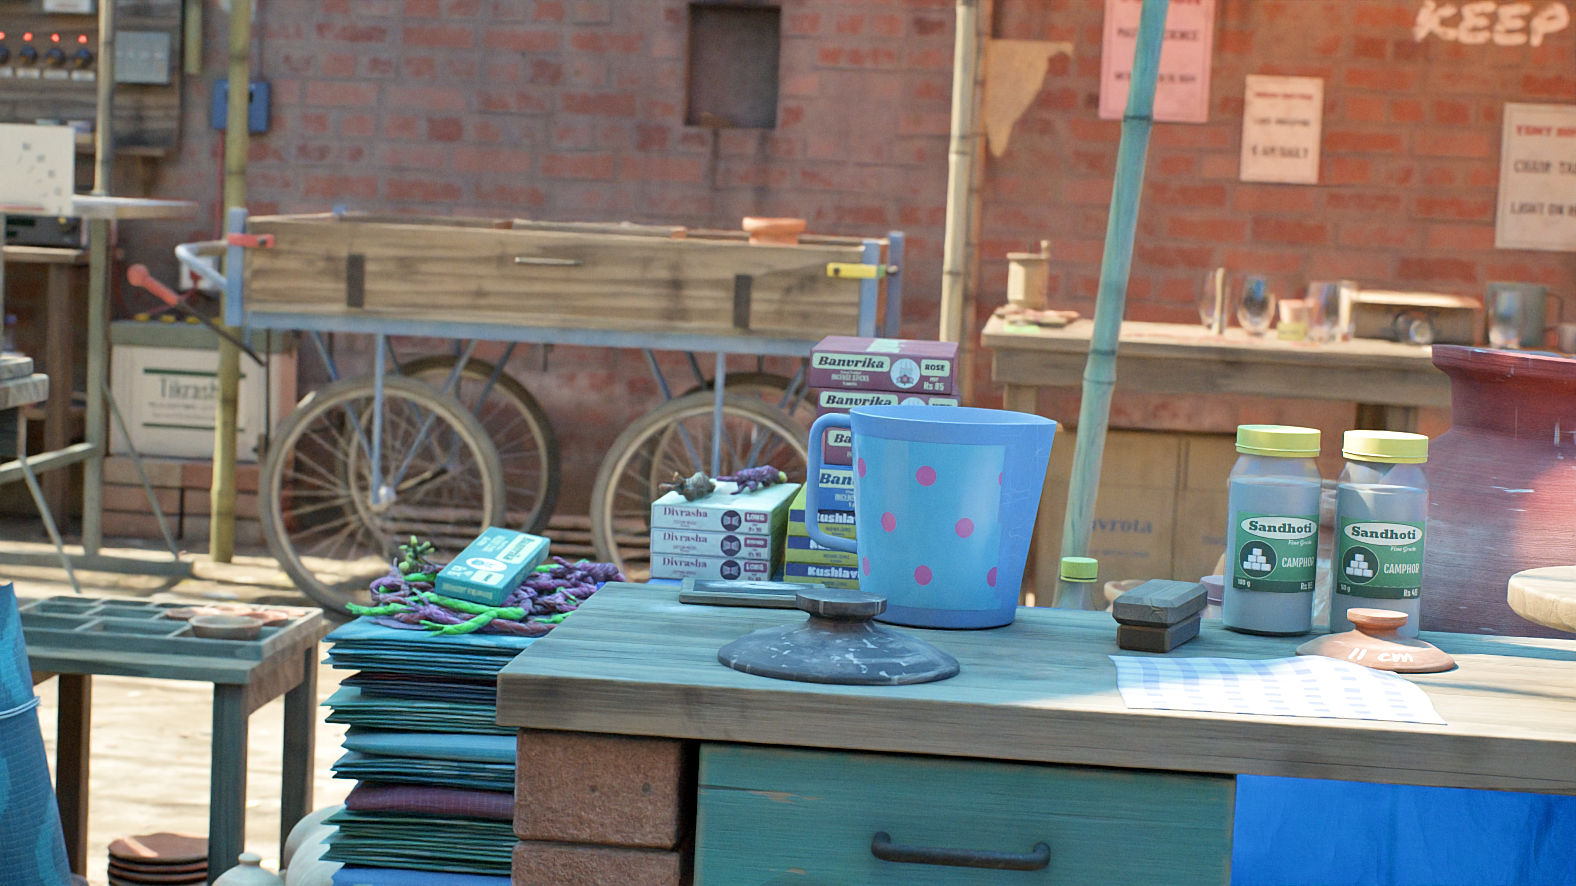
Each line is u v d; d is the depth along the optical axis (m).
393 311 6.830
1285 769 1.816
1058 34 8.328
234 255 6.851
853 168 8.416
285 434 6.990
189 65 8.511
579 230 7.357
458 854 2.831
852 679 1.868
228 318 6.865
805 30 8.396
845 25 8.385
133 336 8.367
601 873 1.881
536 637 2.833
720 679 1.867
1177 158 8.327
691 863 1.927
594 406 8.549
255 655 3.871
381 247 6.819
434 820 2.830
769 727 1.845
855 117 8.406
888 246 7.634
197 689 6.080
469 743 2.803
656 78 8.448
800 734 1.843
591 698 1.854
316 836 3.270
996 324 7.014
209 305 8.634
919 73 8.378
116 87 8.556
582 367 8.544
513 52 8.484
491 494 6.961
